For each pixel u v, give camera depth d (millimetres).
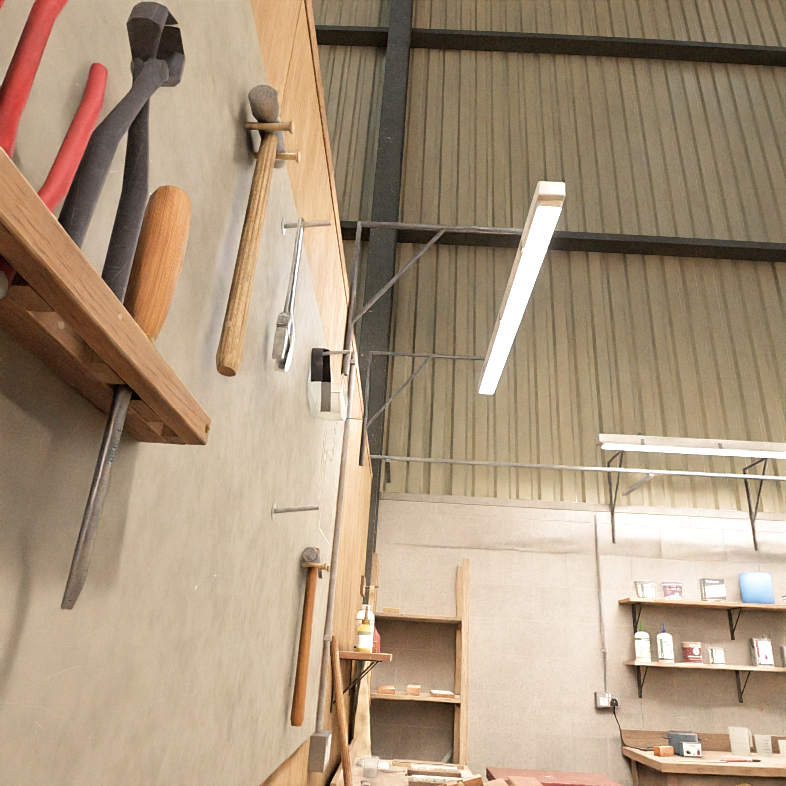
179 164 503
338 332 1807
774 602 3935
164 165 474
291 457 1070
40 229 237
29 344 309
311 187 1229
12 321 287
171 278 389
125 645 448
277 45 883
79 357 324
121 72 396
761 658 3826
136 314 370
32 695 333
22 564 320
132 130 362
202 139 552
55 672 356
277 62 890
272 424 906
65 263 255
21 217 225
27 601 326
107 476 344
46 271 245
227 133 622
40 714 341
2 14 279
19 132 298
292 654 1181
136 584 463
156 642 507
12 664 314
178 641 559
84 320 282
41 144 317
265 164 679
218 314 628
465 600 3716
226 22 597
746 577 4015
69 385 358
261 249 787
